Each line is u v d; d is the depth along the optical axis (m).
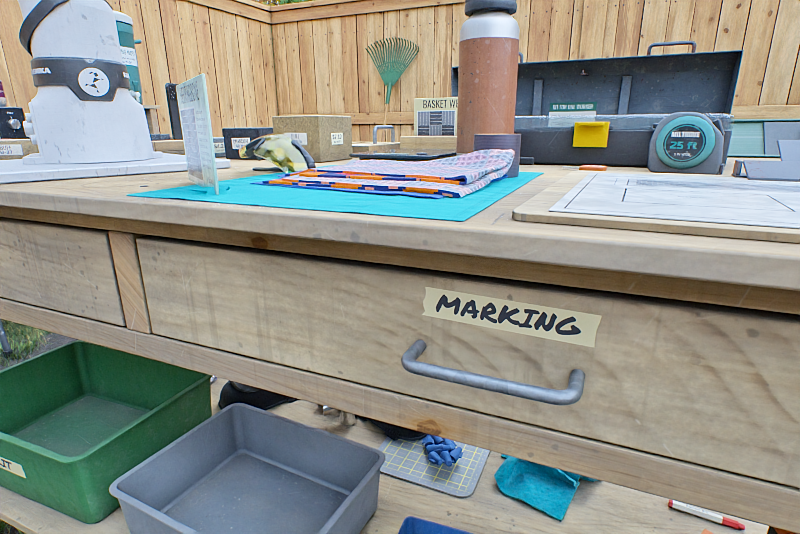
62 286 0.568
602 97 2.263
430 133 1.017
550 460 0.361
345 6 3.690
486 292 0.344
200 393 1.006
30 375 1.092
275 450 0.957
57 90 0.649
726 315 0.285
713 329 0.290
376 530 0.808
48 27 0.627
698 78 2.086
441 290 0.359
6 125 2.039
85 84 0.652
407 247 0.322
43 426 1.089
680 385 0.307
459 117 0.695
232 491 0.891
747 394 0.292
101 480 0.815
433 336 0.373
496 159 0.531
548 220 0.310
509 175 0.563
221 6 3.500
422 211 0.352
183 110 0.509
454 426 0.389
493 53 0.641
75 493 0.796
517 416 0.362
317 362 0.432
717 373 0.296
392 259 0.369
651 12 2.918
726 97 2.068
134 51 2.557
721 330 0.288
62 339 2.114
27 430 1.075
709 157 0.584
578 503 0.863
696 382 0.302
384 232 0.326
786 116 2.778
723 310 0.289
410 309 0.375
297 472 0.937
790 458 0.292
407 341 0.385
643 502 0.864
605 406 0.331
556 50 3.189
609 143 0.706
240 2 3.658
